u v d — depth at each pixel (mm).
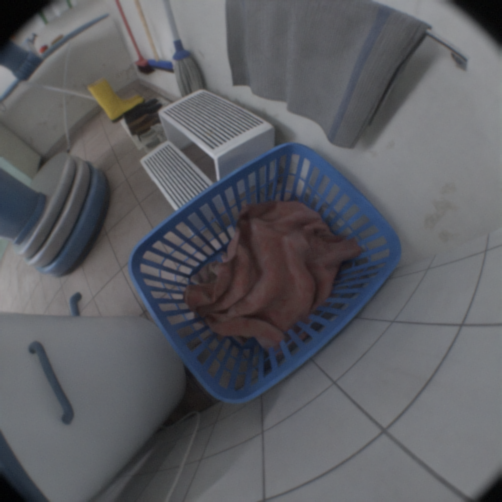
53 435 58
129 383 245
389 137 230
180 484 146
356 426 134
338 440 131
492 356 54
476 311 107
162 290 402
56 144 861
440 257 262
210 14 183
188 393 512
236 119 417
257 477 129
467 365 78
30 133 543
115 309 582
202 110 436
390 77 115
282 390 342
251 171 399
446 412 63
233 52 237
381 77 121
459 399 60
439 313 171
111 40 432
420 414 85
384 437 94
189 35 294
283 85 270
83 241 571
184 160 556
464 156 125
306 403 245
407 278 337
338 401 198
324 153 404
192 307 449
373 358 227
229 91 469
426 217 266
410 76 109
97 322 306
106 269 618
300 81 223
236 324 431
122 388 222
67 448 62
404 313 252
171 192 528
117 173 729
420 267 316
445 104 98
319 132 363
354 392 192
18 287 619
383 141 248
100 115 937
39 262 441
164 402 323
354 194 366
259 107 444
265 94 305
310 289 418
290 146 394
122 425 173
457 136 116
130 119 771
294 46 159
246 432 255
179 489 132
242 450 204
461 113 85
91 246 623
